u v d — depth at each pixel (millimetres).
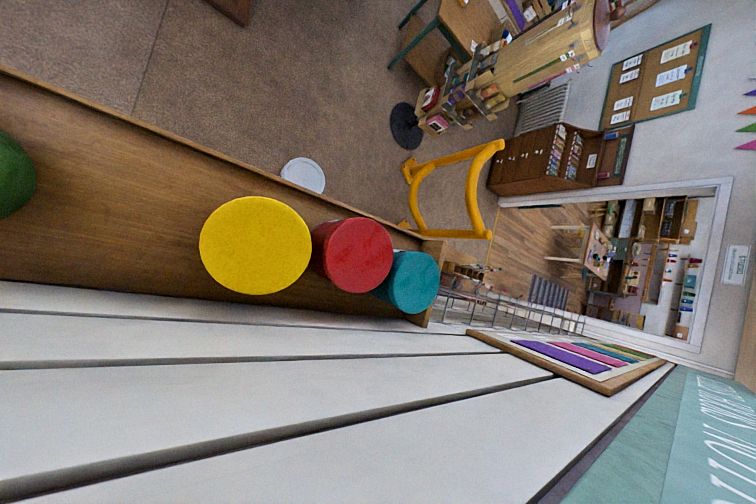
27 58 1163
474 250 3538
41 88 217
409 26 2177
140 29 1366
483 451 152
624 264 6437
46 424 99
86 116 236
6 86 208
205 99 1567
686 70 2395
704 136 2211
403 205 2648
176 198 282
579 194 2886
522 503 120
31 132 218
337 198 2184
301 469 108
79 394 117
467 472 131
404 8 2370
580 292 6824
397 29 2350
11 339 143
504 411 214
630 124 2656
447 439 155
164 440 105
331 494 100
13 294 197
